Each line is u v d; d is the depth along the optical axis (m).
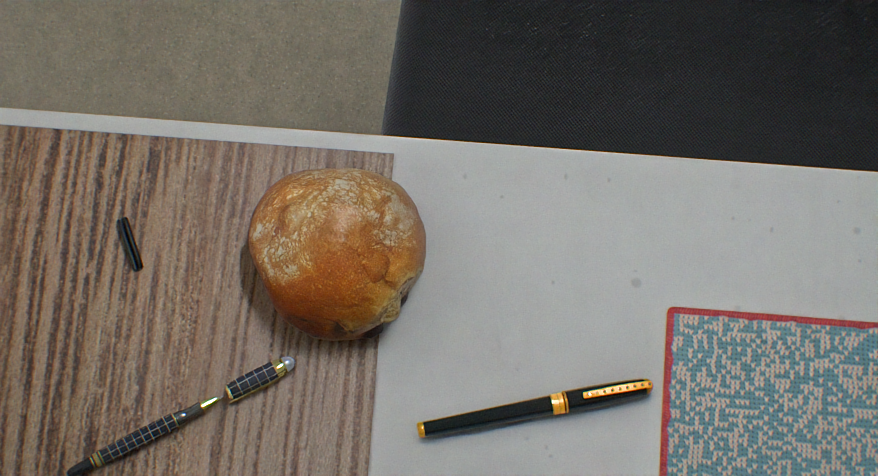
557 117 1.828
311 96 2.327
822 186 1.521
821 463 1.473
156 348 1.486
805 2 1.856
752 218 1.515
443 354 1.489
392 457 1.471
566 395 1.470
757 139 1.826
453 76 1.836
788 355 1.491
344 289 1.444
